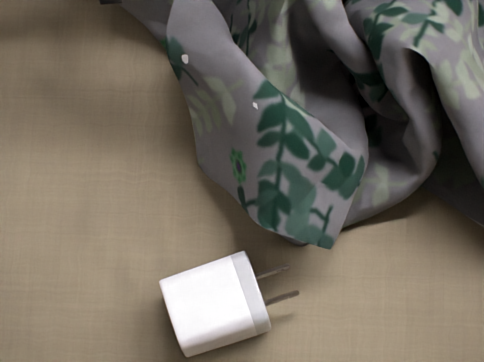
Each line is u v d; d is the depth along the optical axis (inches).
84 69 25.14
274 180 21.95
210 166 23.68
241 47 23.73
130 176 24.55
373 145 24.17
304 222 22.24
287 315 23.72
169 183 24.49
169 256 24.11
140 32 25.33
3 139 24.84
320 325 23.66
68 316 23.88
